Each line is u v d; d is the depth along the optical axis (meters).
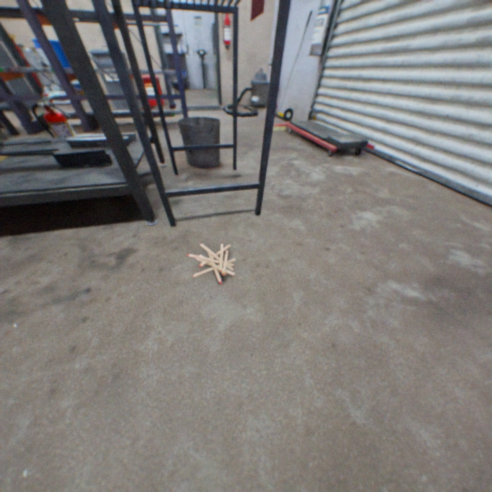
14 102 1.655
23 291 0.551
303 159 1.414
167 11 1.465
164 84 3.140
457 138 1.038
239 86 3.388
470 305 0.539
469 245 0.728
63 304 0.523
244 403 0.373
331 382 0.400
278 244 0.717
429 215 0.878
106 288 0.563
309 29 2.120
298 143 1.727
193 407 0.368
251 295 0.552
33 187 0.604
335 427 0.350
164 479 0.303
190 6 0.704
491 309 0.530
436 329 0.487
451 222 0.839
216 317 0.502
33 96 1.636
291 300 0.542
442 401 0.380
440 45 1.039
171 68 6.094
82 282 0.577
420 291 0.571
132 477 0.304
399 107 1.288
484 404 0.377
